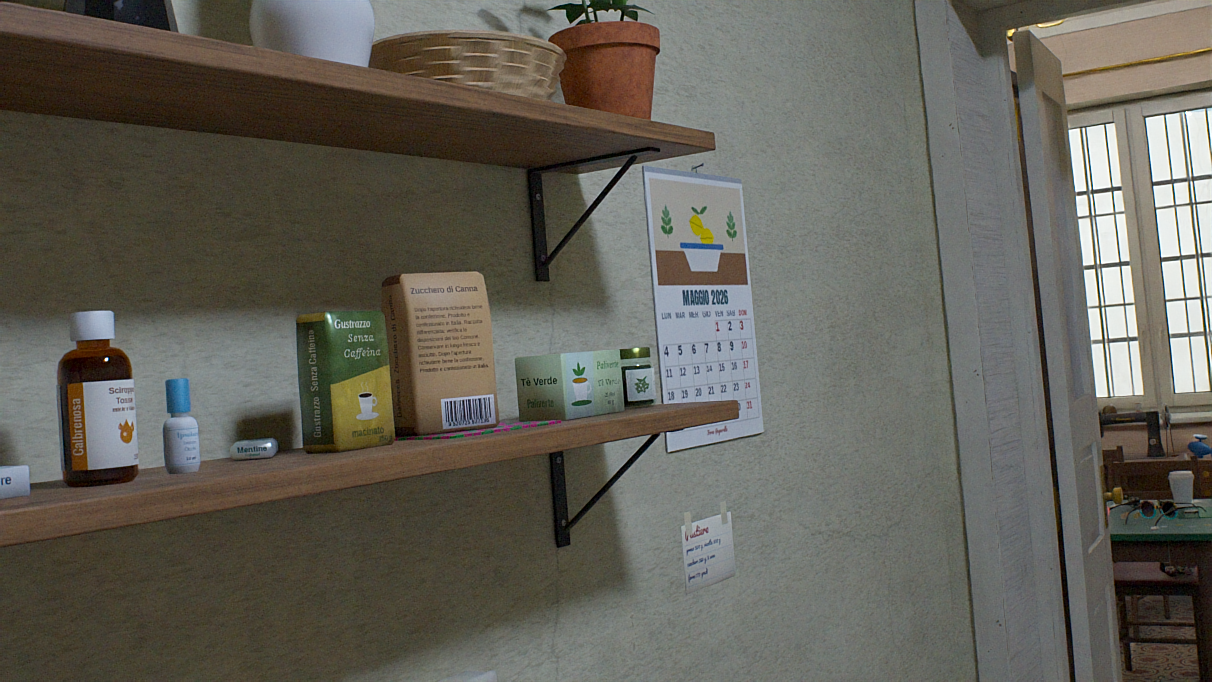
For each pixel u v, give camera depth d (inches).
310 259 53.97
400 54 52.66
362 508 54.83
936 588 106.63
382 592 55.23
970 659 108.01
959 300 108.68
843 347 96.34
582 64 62.00
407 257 58.82
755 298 85.76
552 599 64.73
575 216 69.95
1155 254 265.96
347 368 47.58
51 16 35.24
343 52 47.78
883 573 98.11
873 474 98.44
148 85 41.30
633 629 70.22
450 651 58.26
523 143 58.63
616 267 72.66
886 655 97.07
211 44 39.78
